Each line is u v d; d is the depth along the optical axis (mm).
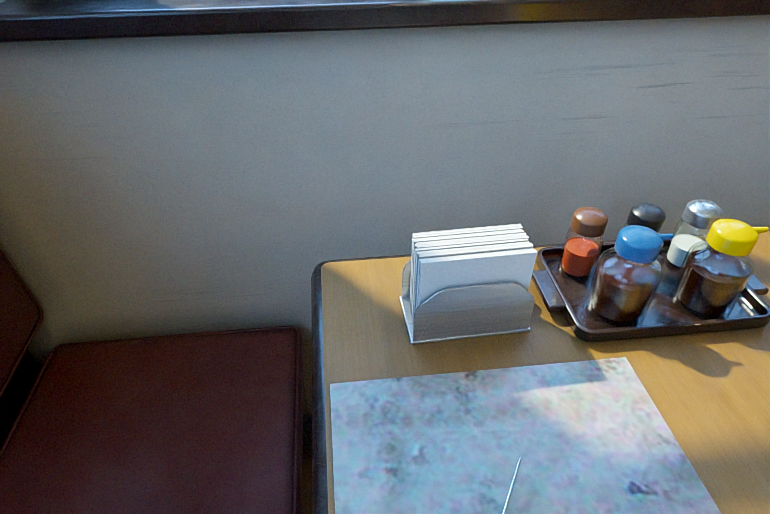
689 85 749
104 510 670
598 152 802
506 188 824
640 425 436
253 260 858
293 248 851
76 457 721
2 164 711
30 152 705
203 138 719
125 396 801
